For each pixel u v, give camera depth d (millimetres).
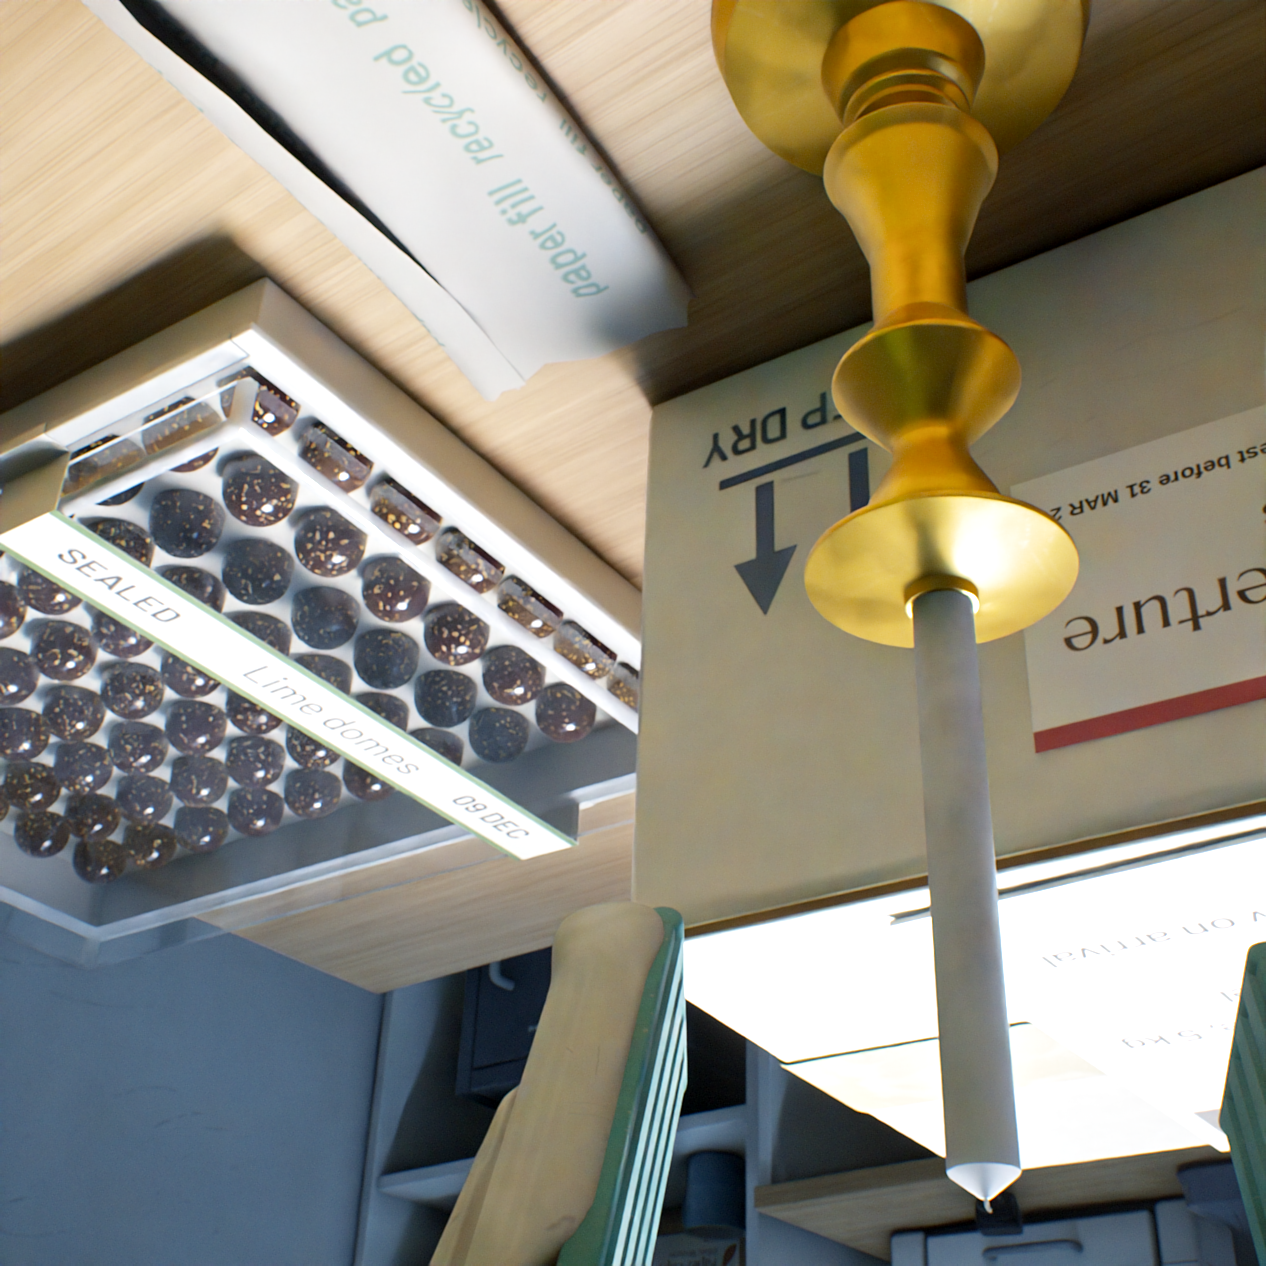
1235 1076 180
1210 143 438
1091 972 423
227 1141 2276
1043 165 446
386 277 466
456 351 490
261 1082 2351
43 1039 2108
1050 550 314
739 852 426
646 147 446
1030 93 409
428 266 462
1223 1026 451
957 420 336
